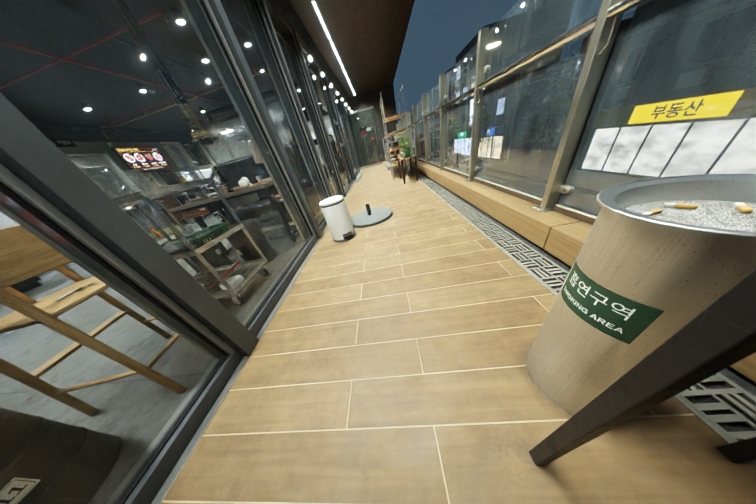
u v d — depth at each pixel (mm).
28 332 1795
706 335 153
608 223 315
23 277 583
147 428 748
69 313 1960
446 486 458
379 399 646
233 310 1308
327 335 932
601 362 384
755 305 129
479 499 431
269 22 1841
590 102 849
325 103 3917
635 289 296
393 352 778
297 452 577
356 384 705
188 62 3153
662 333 294
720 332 146
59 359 784
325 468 533
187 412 694
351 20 3219
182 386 849
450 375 658
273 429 644
